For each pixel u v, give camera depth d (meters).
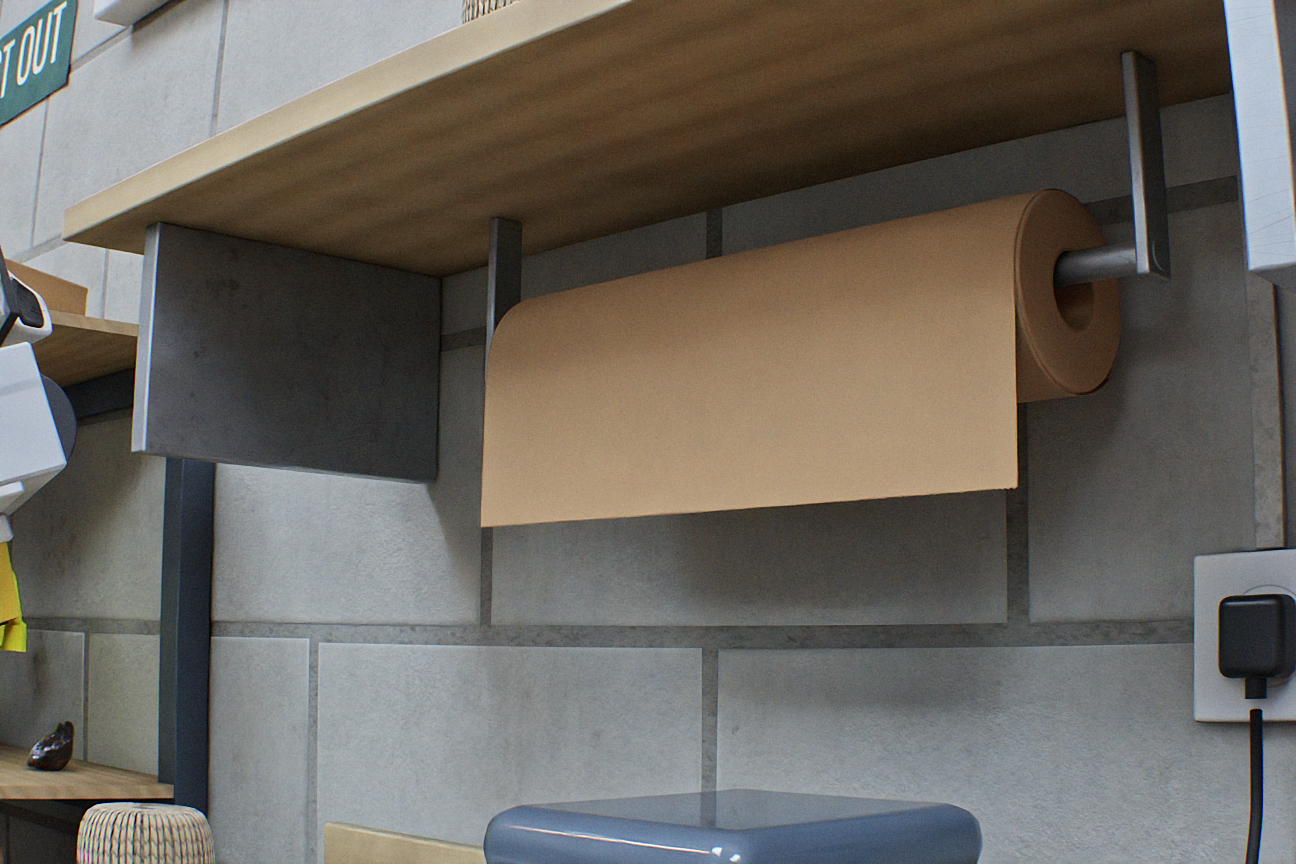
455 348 1.232
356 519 1.300
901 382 0.767
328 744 1.300
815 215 0.987
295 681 1.343
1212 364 0.786
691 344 0.870
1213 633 0.757
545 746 1.112
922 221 0.791
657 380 0.885
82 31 1.840
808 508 0.969
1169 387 0.803
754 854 0.639
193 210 1.047
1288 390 0.754
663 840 0.663
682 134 0.891
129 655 1.568
